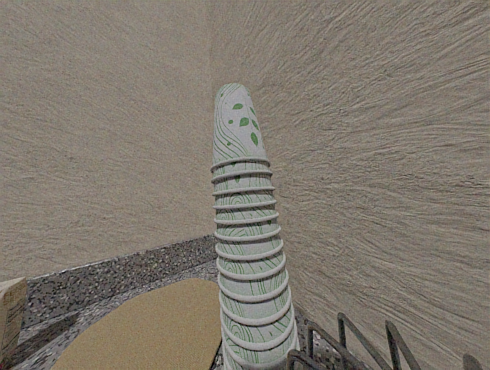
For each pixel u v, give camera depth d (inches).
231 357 4.06
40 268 9.41
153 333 6.75
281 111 8.86
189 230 15.37
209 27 22.69
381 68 4.80
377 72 4.89
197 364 5.19
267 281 4.23
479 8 3.31
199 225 16.11
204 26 23.72
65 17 13.09
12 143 9.84
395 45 4.51
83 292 9.73
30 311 8.42
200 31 22.91
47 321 8.61
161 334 6.64
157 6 19.18
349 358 2.13
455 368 3.58
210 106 20.77
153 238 13.35
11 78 10.44
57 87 11.77
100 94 13.37
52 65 11.88
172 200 15.02
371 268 5.03
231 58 15.36
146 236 13.07
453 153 3.61
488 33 3.22
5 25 10.84
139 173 13.82
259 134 5.78
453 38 3.61
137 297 9.85
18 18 11.32
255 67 11.36
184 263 13.68
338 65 5.97
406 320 4.30
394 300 4.53
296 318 7.05
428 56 3.95
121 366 5.42
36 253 9.45
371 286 5.03
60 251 10.04
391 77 4.59
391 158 4.59
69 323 8.26
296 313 7.34
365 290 5.18
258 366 3.70
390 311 4.61
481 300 3.29
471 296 3.40
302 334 6.21
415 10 4.15
